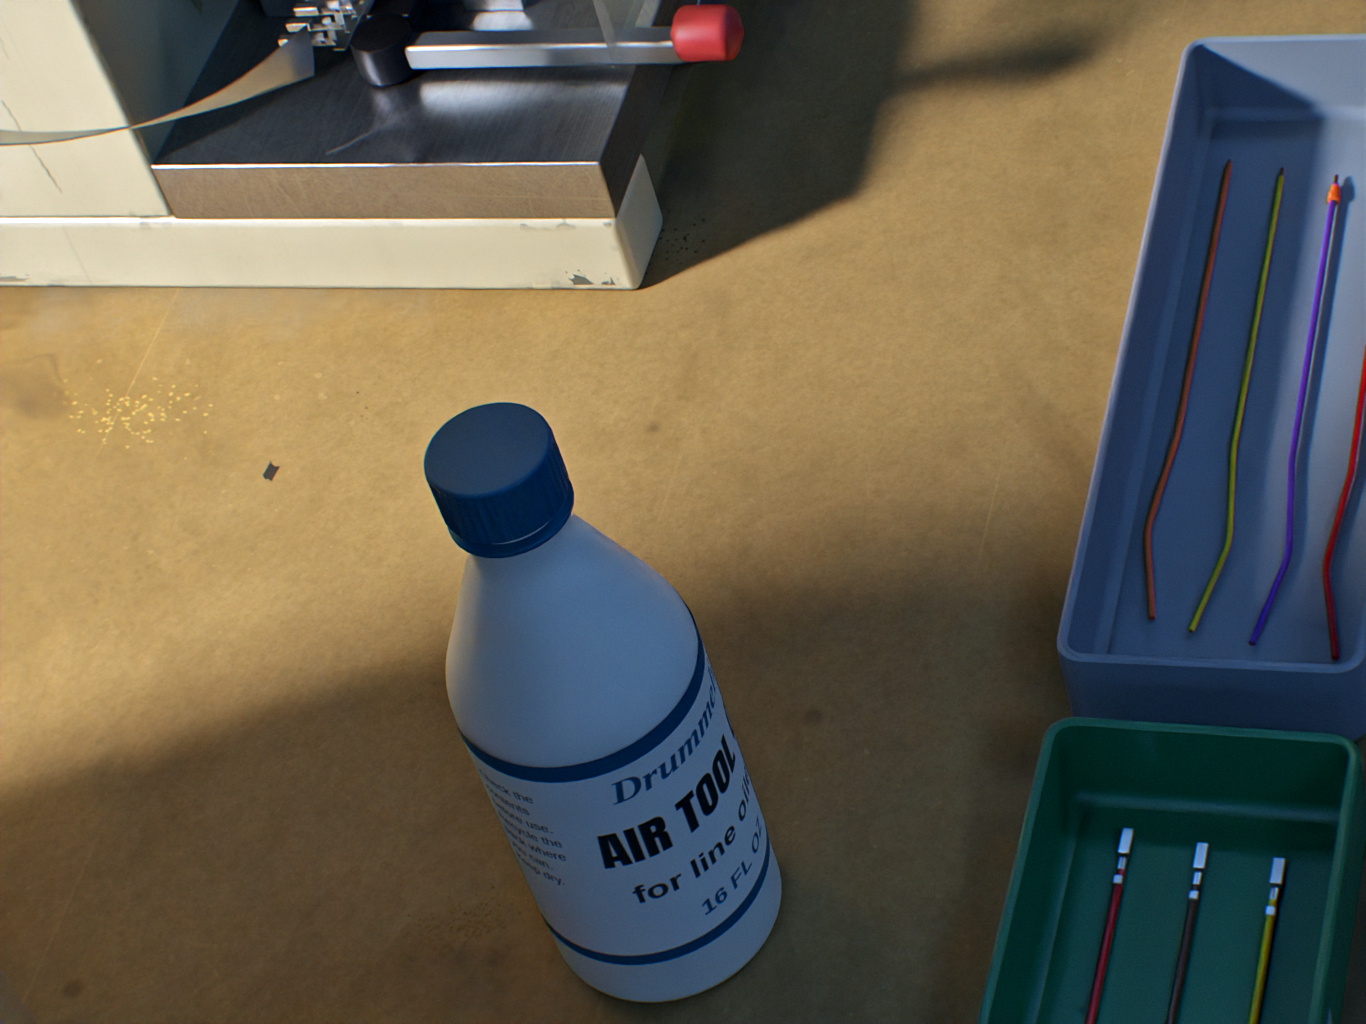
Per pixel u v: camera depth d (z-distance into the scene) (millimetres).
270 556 992
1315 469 913
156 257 1084
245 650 965
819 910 847
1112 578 900
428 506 991
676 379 1006
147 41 1044
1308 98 1017
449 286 1059
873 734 885
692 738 774
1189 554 901
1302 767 816
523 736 754
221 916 893
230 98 976
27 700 972
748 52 1116
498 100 1030
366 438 1020
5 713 970
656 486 974
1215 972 801
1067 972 811
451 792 906
